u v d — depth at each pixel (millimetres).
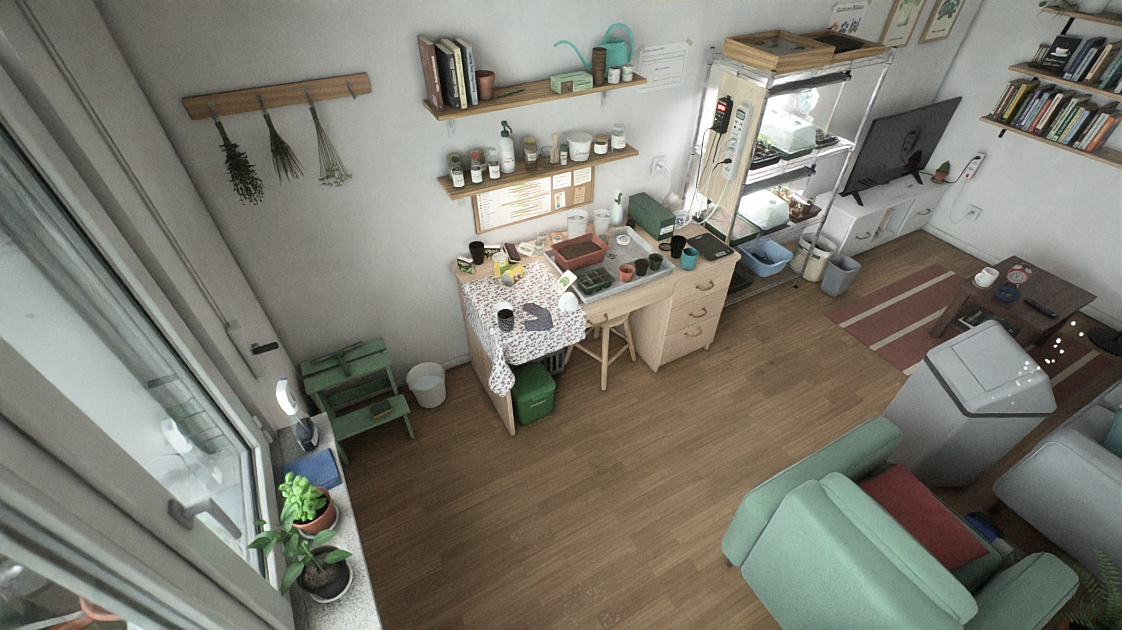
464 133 2208
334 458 1611
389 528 2329
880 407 2884
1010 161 3602
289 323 2352
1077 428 2278
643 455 2631
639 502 2440
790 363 3125
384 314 2586
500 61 2095
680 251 2598
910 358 3164
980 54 3551
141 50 1543
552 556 2247
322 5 1693
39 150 872
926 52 3479
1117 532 1948
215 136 1769
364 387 2703
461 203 2408
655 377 3025
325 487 1524
